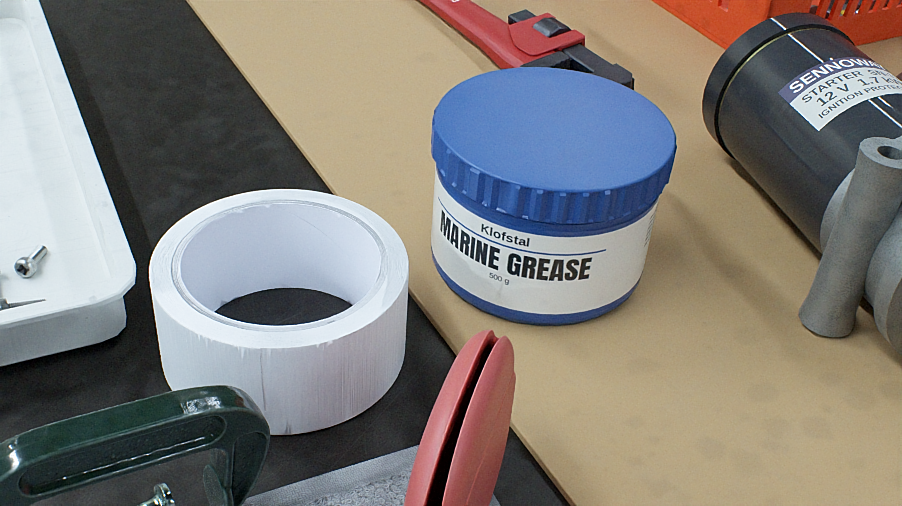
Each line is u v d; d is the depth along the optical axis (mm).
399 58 636
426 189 524
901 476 390
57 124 551
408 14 687
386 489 370
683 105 610
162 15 673
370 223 427
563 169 409
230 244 436
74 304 400
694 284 476
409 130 569
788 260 495
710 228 512
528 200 404
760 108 496
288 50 636
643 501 373
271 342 367
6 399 399
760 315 461
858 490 383
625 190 404
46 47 565
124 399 403
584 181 403
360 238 429
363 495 368
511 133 429
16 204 493
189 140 555
